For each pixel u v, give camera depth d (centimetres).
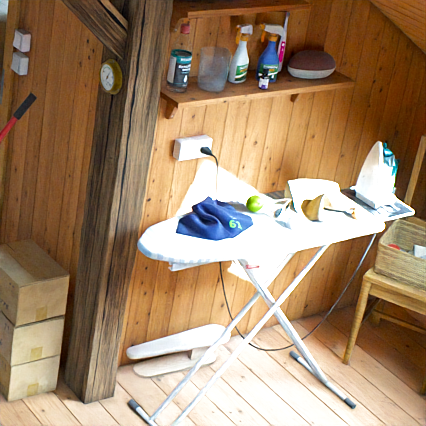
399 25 457.4
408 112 491.0
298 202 421.1
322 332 509.4
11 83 473.7
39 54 450.3
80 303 440.2
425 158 511.4
